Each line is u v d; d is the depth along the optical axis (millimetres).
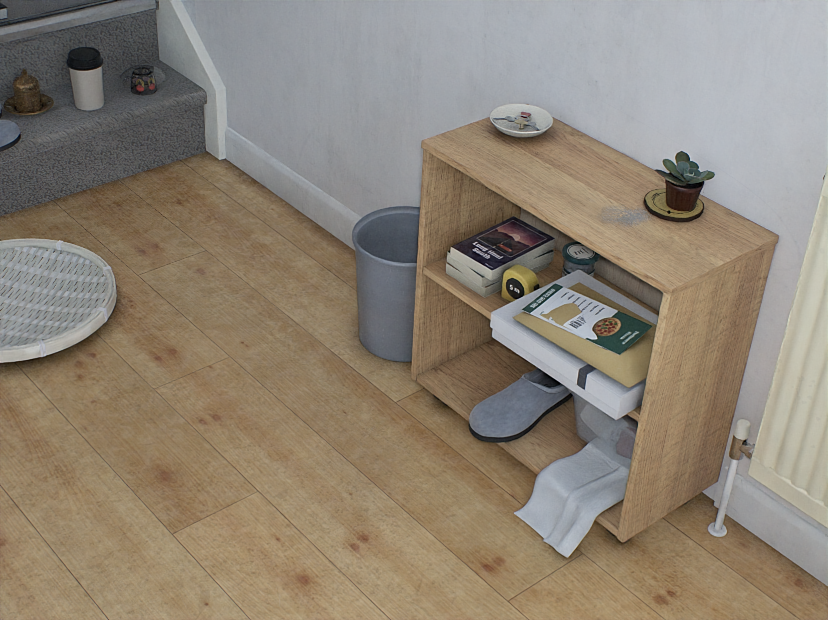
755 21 2019
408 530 2370
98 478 2447
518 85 2502
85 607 2183
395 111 2848
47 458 2487
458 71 2630
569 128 2406
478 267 2388
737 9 2037
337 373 2750
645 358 2151
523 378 2520
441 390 2602
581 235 2090
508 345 2274
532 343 2215
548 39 2393
